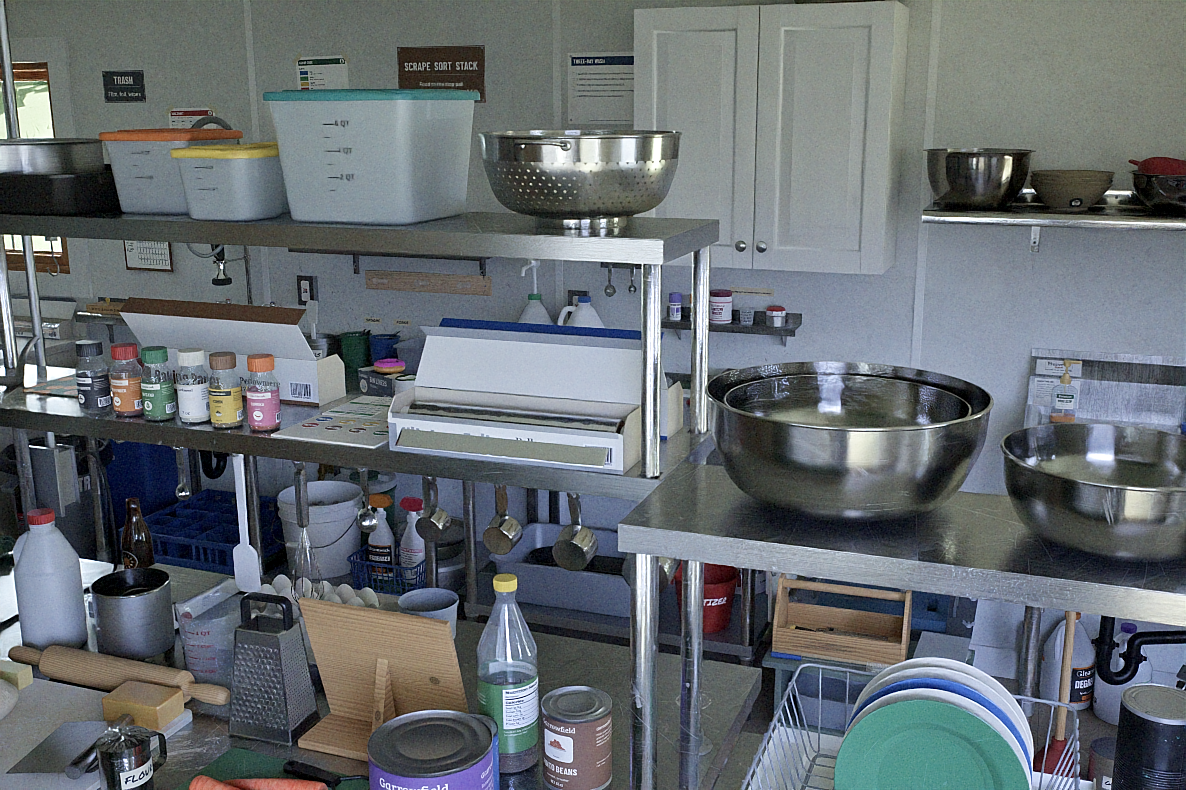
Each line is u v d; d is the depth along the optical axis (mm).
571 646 2180
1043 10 3469
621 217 1559
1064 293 3621
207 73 4516
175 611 2170
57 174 1835
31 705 1948
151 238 1694
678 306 3993
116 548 2430
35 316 2174
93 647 2184
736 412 1199
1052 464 1261
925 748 1462
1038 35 3489
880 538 1186
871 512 1182
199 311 1870
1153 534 1070
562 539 1852
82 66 4712
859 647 3370
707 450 1703
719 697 1992
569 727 1689
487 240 1509
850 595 3746
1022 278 3654
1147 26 3385
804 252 3549
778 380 1393
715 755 1816
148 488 4775
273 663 1834
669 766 1786
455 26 4122
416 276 4376
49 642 2135
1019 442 1238
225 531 4429
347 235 1580
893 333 3828
